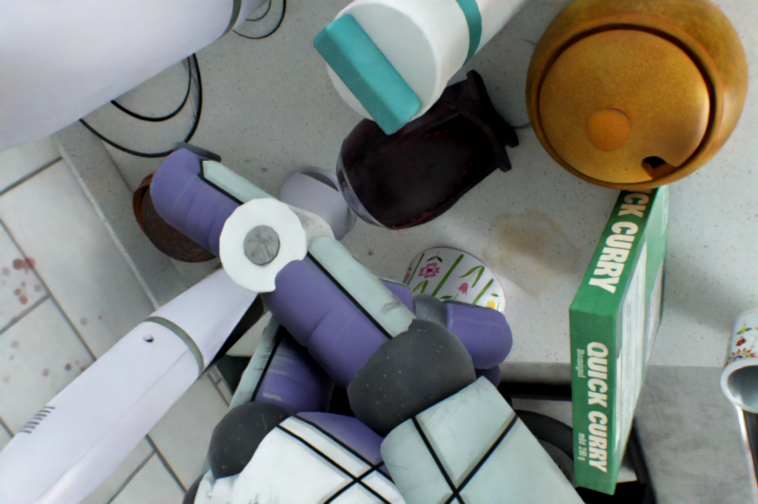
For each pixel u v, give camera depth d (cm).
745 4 37.4
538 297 55.2
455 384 11.4
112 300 69.9
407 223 47.0
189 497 12.8
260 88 56.3
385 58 28.8
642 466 64.0
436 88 28.9
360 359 11.6
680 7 33.9
